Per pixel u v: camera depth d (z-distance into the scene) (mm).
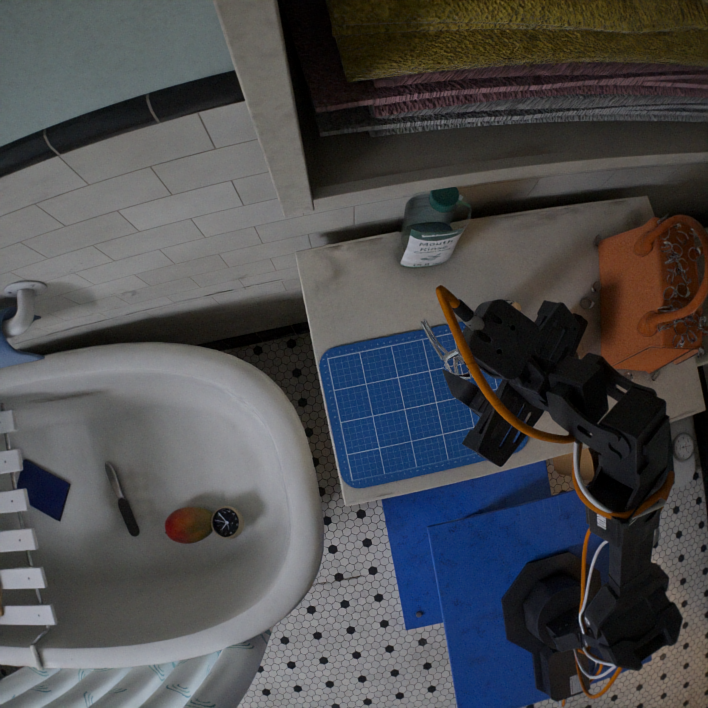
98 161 479
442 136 286
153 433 1416
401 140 286
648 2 196
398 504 1520
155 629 1030
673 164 760
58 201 530
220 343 1531
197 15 322
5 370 1039
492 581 859
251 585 1118
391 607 1488
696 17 200
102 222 615
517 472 1527
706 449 1496
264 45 149
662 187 873
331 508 1533
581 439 358
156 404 1403
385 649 1468
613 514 334
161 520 1384
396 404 776
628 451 321
